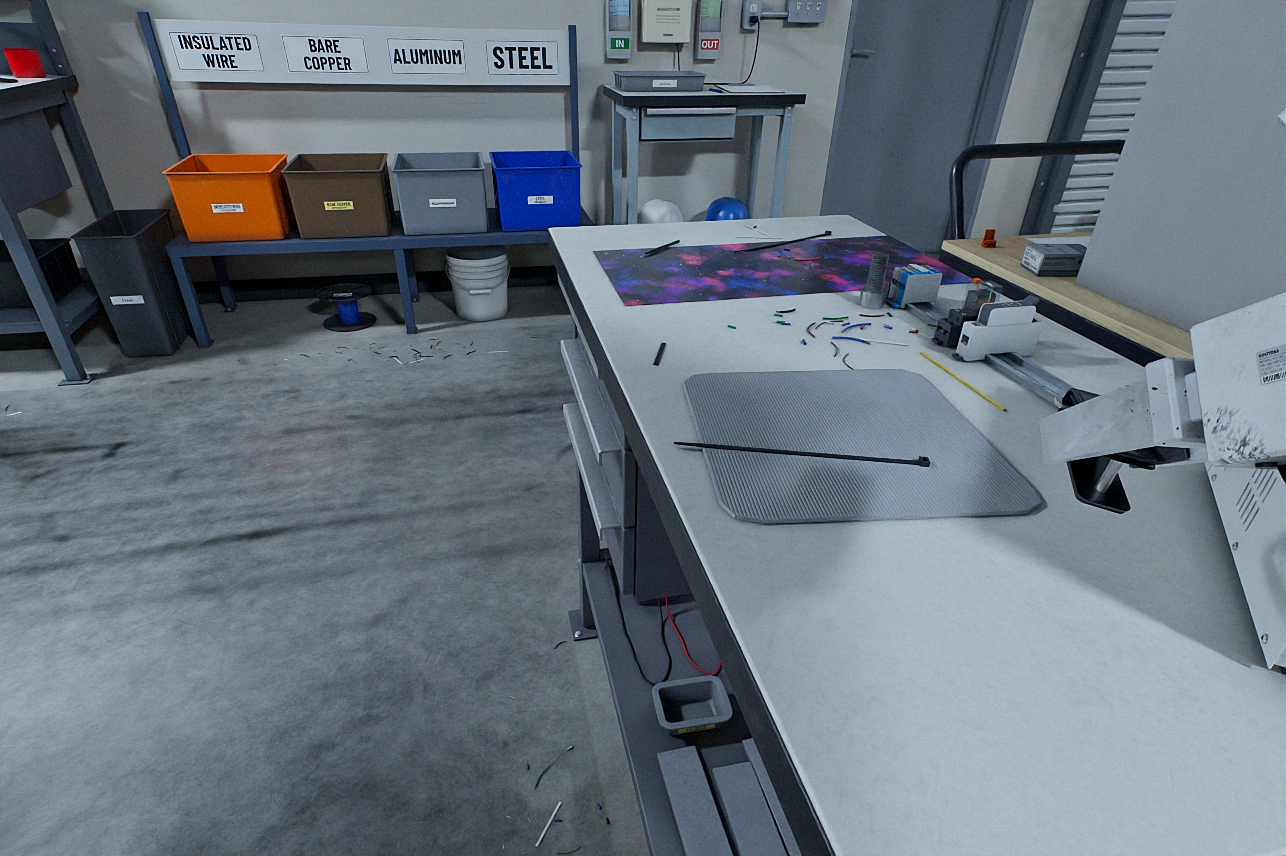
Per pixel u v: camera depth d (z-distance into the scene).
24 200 2.449
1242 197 0.974
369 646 1.558
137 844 1.198
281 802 1.258
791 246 1.129
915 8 3.481
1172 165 1.062
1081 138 3.782
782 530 0.515
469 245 2.892
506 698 1.447
